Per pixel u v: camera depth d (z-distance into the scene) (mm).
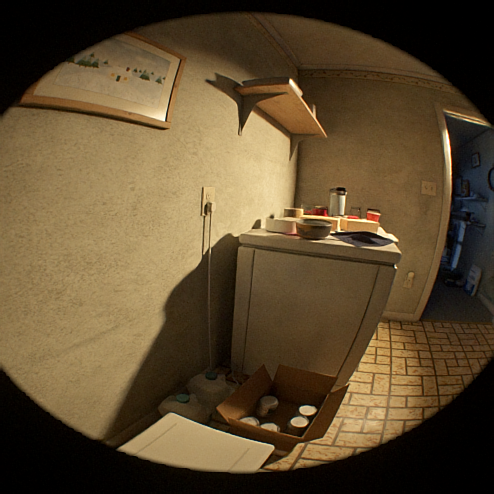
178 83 535
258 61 929
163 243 688
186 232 774
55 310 396
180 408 615
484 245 1991
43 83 228
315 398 699
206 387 758
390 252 708
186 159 699
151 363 687
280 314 908
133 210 568
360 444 505
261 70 980
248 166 1065
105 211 494
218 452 342
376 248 737
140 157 544
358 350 803
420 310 1545
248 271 926
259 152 1140
